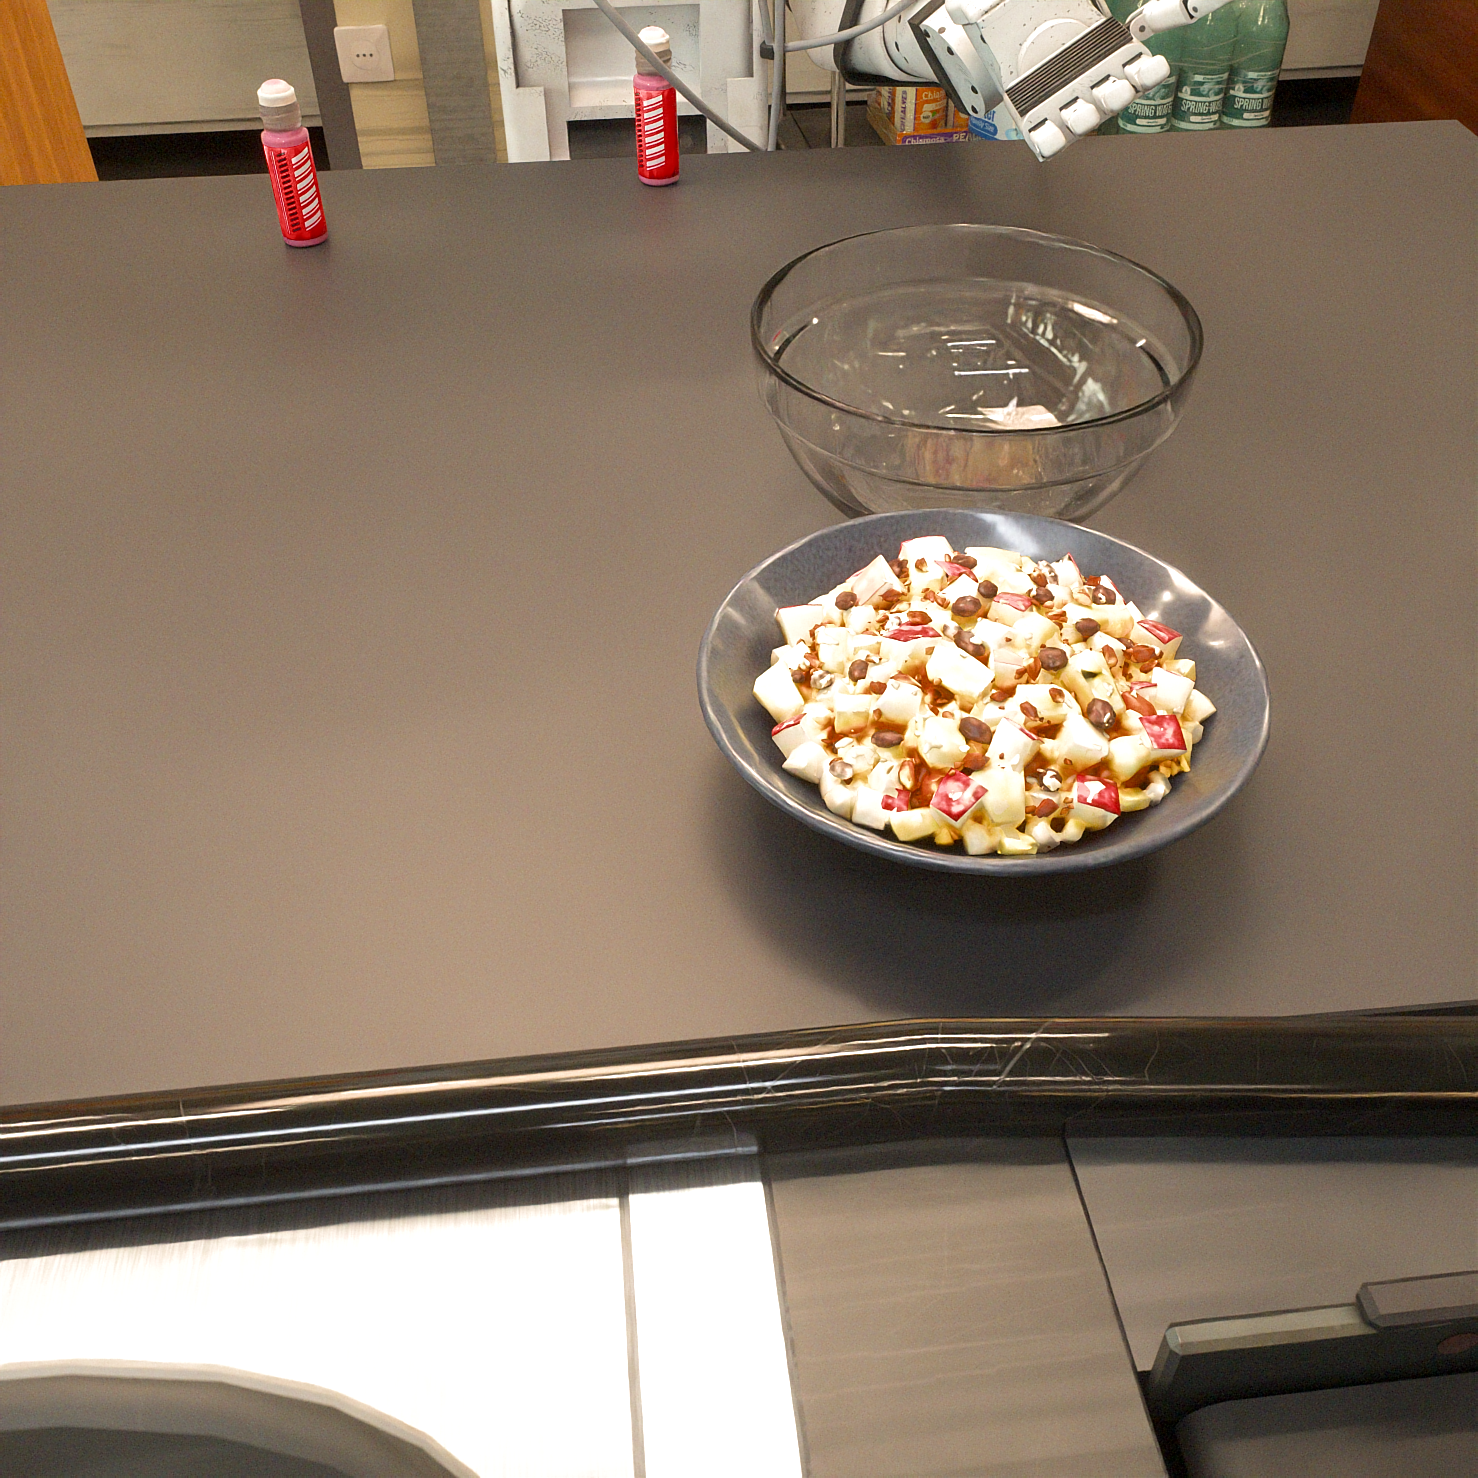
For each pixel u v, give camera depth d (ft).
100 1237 1.323
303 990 1.933
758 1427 1.196
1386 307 3.312
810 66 10.016
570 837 2.131
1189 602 2.228
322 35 7.911
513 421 2.980
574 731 2.298
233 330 3.274
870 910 2.026
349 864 2.096
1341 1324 1.168
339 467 2.859
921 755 1.952
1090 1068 1.355
